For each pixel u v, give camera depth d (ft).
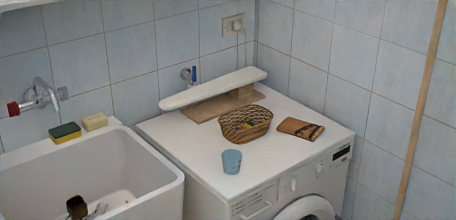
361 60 5.771
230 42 6.910
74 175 5.656
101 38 5.613
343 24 5.820
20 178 5.244
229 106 6.383
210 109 6.312
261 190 5.157
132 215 4.652
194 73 6.382
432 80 5.129
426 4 4.931
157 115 6.563
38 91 5.112
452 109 5.050
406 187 5.602
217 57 6.860
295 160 5.426
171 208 4.968
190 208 5.560
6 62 5.032
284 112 6.347
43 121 5.540
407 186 5.794
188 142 5.727
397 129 5.662
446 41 4.882
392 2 5.224
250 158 5.455
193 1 6.240
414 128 5.228
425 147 5.440
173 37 6.251
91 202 5.927
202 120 6.078
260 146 5.662
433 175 5.467
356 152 6.266
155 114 6.535
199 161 5.400
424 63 5.143
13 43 5.005
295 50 6.578
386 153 5.892
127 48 5.881
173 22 6.165
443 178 5.378
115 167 5.986
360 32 5.663
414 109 5.405
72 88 5.616
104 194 6.017
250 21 7.005
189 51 6.502
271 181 5.208
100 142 5.730
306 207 5.648
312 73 6.458
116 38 5.736
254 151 5.574
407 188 5.802
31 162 5.263
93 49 5.601
